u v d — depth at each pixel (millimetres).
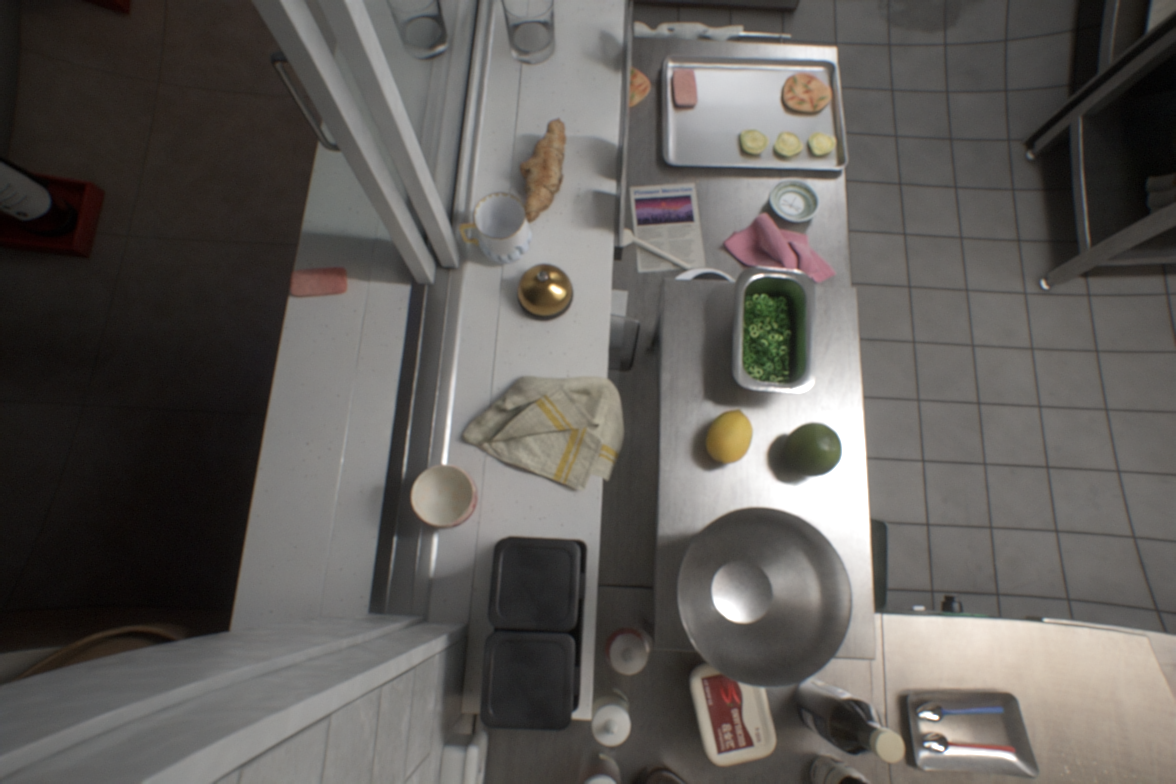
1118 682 993
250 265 2084
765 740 887
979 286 2094
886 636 1002
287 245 2103
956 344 2043
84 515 1881
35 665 915
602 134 1013
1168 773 969
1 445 1930
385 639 627
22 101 2206
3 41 2212
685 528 823
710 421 858
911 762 958
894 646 999
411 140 689
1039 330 2058
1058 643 1003
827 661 689
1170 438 1973
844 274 1155
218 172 2168
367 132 647
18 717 296
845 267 1159
